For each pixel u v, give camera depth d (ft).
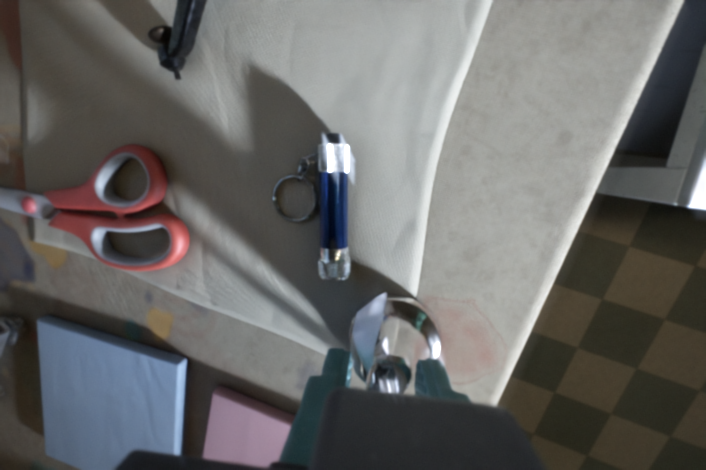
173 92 0.625
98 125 0.677
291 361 0.677
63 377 0.797
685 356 3.080
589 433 3.415
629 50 0.456
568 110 0.485
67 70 0.671
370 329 0.478
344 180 0.539
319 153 0.538
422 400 0.180
